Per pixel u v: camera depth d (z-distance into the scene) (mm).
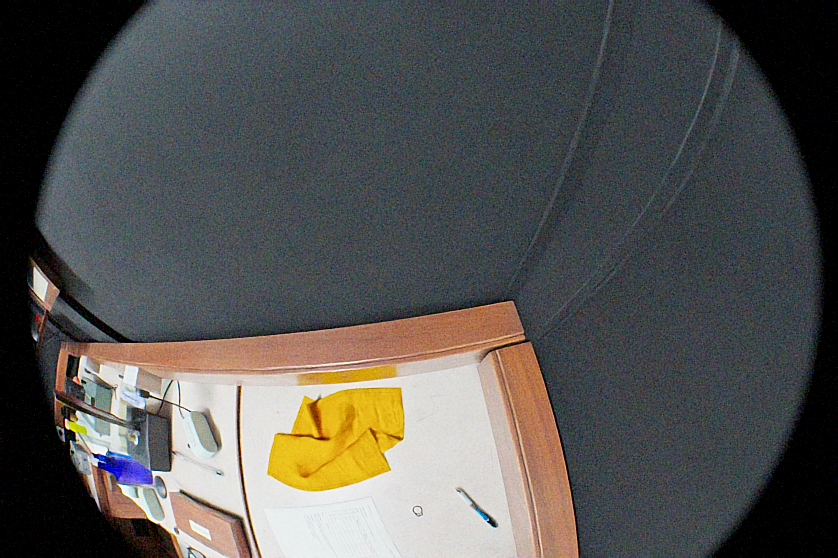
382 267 250
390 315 351
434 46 86
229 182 125
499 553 251
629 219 115
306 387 473
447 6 65
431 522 311
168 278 177
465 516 317
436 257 252
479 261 271
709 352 68
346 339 289
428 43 85
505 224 224
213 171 112
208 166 107
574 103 118
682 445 70
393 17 68
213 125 86
